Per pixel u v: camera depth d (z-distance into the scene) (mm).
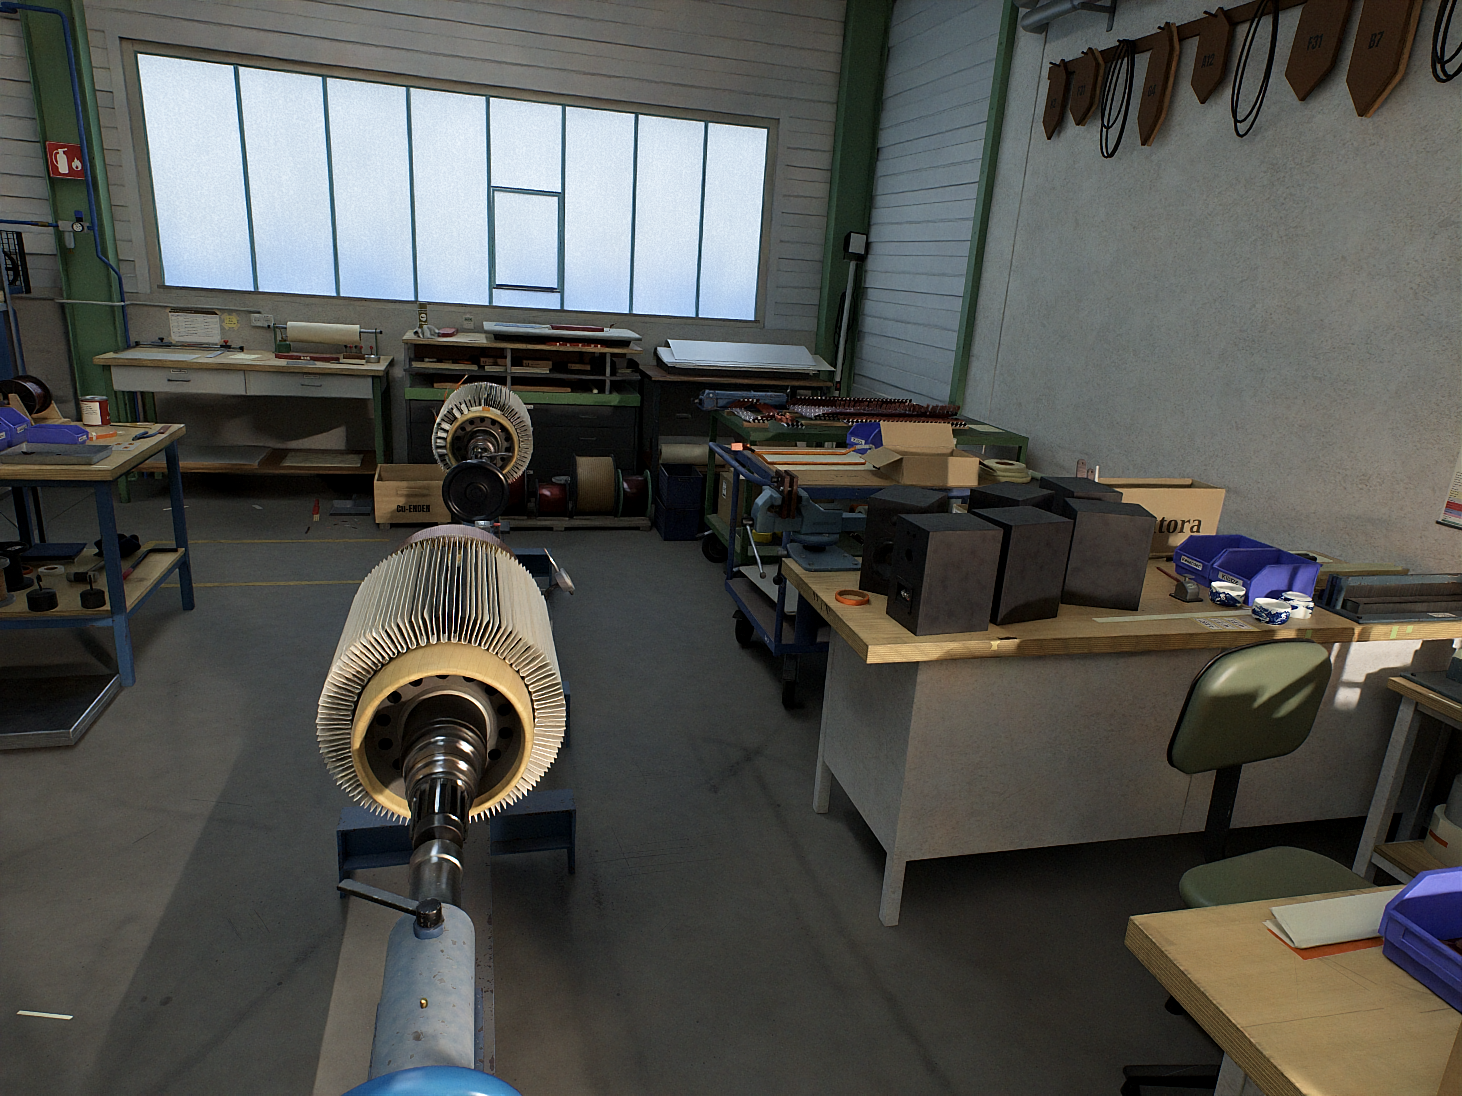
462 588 1642
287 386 5991
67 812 2849
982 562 2329
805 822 3037
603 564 5435
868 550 2604
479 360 6729
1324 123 3425
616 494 6068
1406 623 2688
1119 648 2449
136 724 3365
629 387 7030
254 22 6084
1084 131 4736
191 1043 2078
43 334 6298
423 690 1505
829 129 7194
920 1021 2266
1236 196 3808
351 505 6228
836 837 2968
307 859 2699
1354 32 3315
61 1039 2073
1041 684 2475
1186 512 3319
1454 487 2987
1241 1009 1190
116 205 6195
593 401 6576
